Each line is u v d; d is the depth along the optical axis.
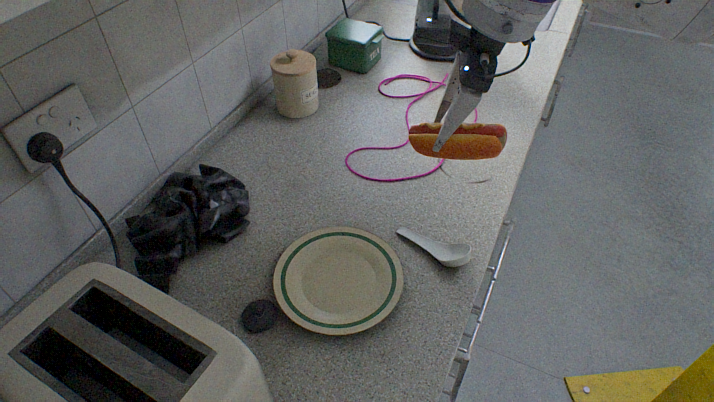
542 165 2.289
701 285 1.817
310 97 1.029
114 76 0.727
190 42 0.849
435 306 0.725
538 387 1.548
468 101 0.609
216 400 0.445
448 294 0.740
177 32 0.814
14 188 0.639
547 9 0.545
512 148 0.982
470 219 0.847
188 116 0.904
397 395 0.632
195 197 0.806
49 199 0.692
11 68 0.589
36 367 0.466
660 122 2.521
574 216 2.062
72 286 0.532
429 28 0.590
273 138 1.005
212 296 0.738
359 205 0.871
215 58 0.922
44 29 0.610
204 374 0.462
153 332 0.529
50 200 0.694
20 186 0.646
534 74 1.177
